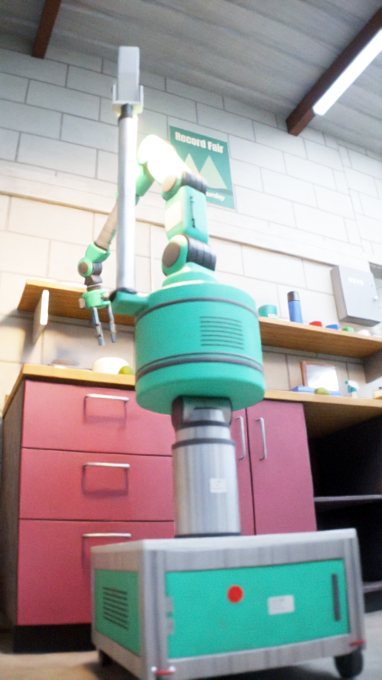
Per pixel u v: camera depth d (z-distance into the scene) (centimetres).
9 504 174.6
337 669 100.5
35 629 147.7
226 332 129.5
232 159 341.5
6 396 222.8
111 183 292.7
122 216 147.4
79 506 161.4
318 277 332.1
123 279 139.4
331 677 101.1
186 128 335.2
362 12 297.9
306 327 273.9
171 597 91.8
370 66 338.0
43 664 127.3
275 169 355.8
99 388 179.2
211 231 304.8
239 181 335.7
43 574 149.0
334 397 218.4
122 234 145.0
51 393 171.7
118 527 163.8
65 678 111.9
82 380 177.1
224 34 315.8
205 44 325.3
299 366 298.0
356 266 347.4
